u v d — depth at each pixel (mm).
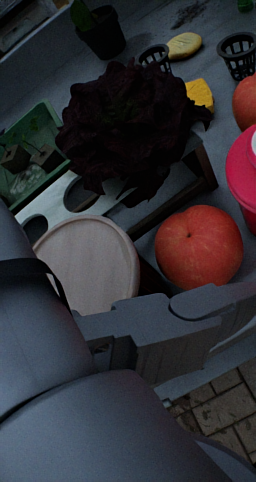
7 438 51
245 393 962
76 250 255
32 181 516
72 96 270
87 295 232
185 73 456
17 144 527
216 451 59
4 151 540
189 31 499
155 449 51
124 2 598
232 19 461
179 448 53
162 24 549
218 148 371
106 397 59
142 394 64
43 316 76
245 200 231
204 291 121
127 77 260
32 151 560
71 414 54
